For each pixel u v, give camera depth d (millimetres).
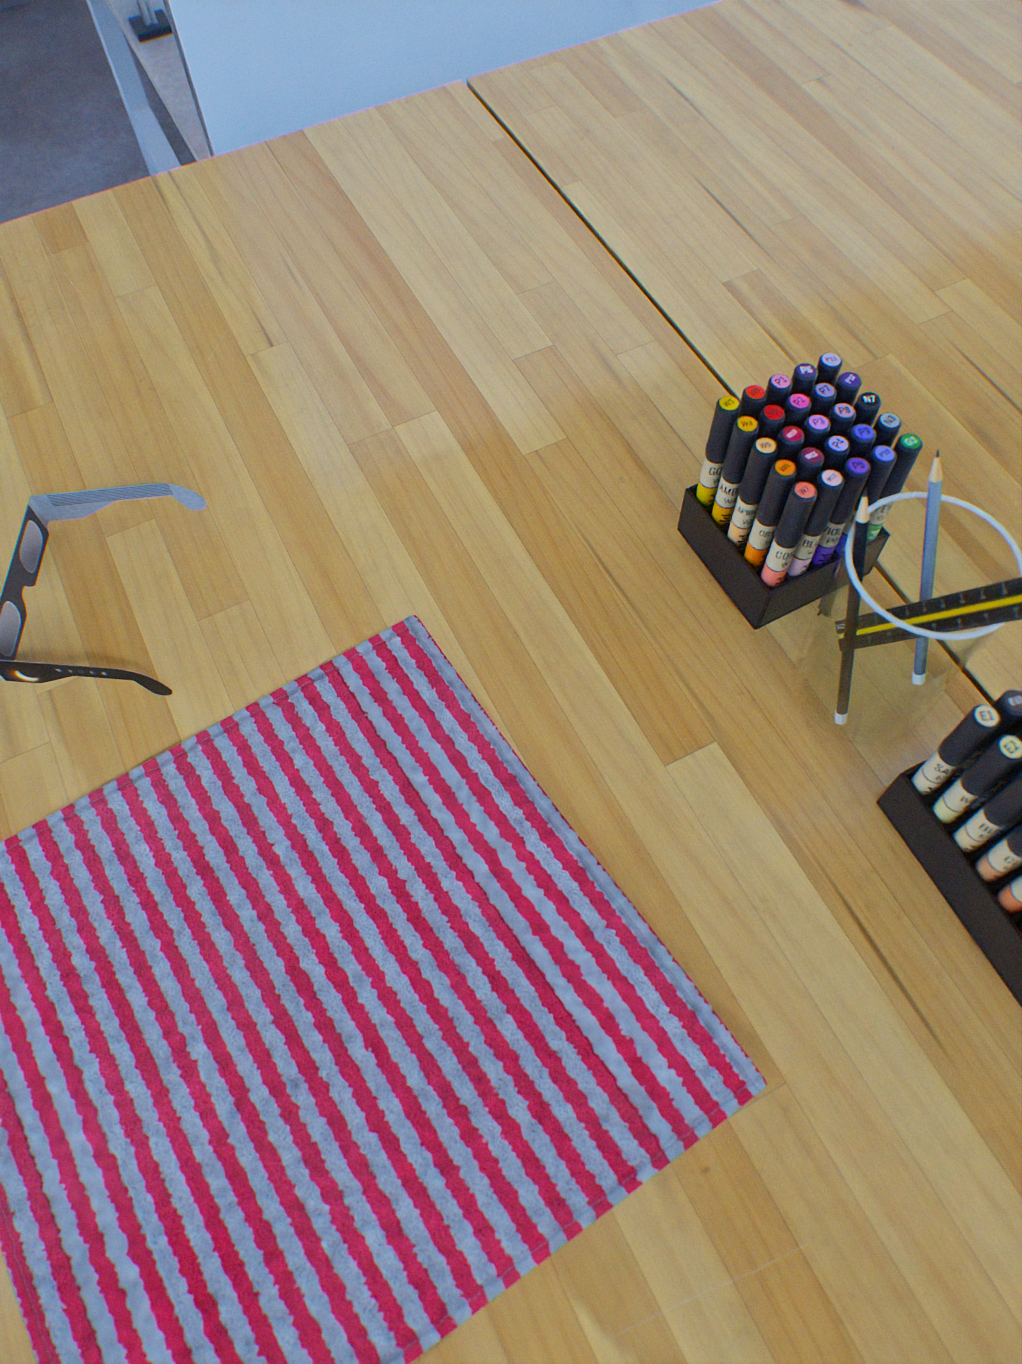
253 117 1228
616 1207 542
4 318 894
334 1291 522
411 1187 545
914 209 947
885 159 985
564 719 688
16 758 680
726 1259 529
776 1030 586
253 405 836
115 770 674
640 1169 548
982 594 546
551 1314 518
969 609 562
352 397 838
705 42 1091
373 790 660
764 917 619
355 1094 569
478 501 782
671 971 600
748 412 648
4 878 635
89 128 2654
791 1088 570
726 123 1017
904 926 614
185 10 1095
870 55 1075
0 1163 554
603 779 665
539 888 626
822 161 984
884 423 627
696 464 797
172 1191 546
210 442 817
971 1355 506
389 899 624
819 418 630
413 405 833
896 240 925
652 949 606
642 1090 567
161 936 615
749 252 920
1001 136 1001
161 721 692
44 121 2674
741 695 694
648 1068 573
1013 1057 576
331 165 994
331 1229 536
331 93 1249
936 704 689
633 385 840
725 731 681
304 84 1224
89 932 617
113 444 818
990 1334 510
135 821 652
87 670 677
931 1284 521
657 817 652
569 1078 571
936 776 583
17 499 791
